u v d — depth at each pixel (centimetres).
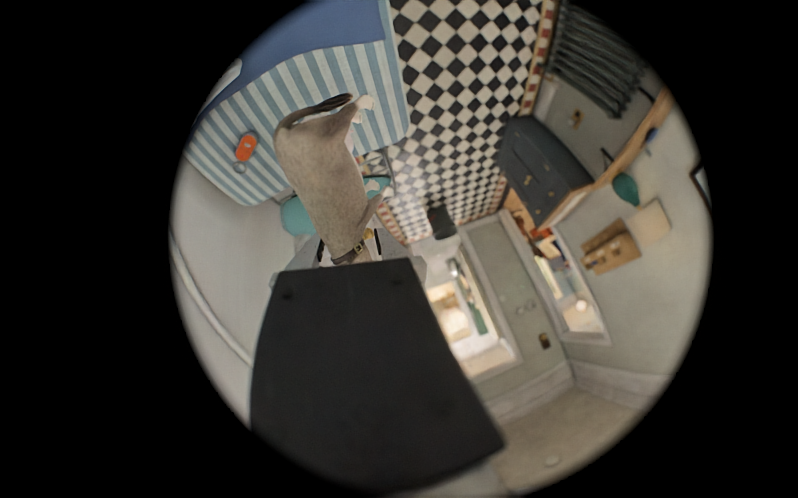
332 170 9.3
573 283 626.1
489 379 199.3
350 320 5.8
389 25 13.8
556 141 121.9
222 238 21.2
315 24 10.0
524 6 53.2
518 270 255.3
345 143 10.3
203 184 17.2
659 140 51.4
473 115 123.4
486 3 52.4
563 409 141.6
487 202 251.6
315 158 8.2
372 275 8.0
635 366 89.7
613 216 101.5
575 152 114.8
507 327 223.4
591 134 94.7
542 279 239.1
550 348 208.5
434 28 63.1
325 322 5.5
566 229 155.4
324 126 8.0
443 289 802.2
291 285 6.5
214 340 13.2
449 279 642.8
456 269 414.5
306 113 7.8
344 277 7.6
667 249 64.4
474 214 269.8
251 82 11.5
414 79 87.5
